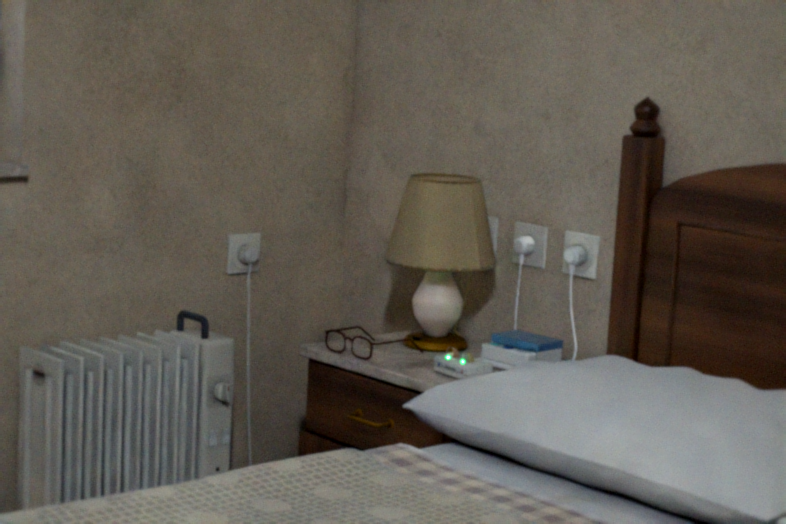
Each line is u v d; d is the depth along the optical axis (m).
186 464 3.150
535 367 2.660
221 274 3.393
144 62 3.187
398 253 3.106
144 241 3.251
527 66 3.180
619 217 2.955
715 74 2.860
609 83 3.035
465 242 3.081
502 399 2.543
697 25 2.881
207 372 3.136
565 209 3.134
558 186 3.143
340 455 2.475
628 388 2.551
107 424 3.025
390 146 3.481
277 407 3.551
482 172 3.288
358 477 2.403
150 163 3.233
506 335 3.052
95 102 3.127
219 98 3.322
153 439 3.077
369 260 3.554
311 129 3.497
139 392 3.029
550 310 3.180
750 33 2.801
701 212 2.842
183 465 3.154
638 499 2.375
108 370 3.009
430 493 2.354
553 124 3.142
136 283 3.254
